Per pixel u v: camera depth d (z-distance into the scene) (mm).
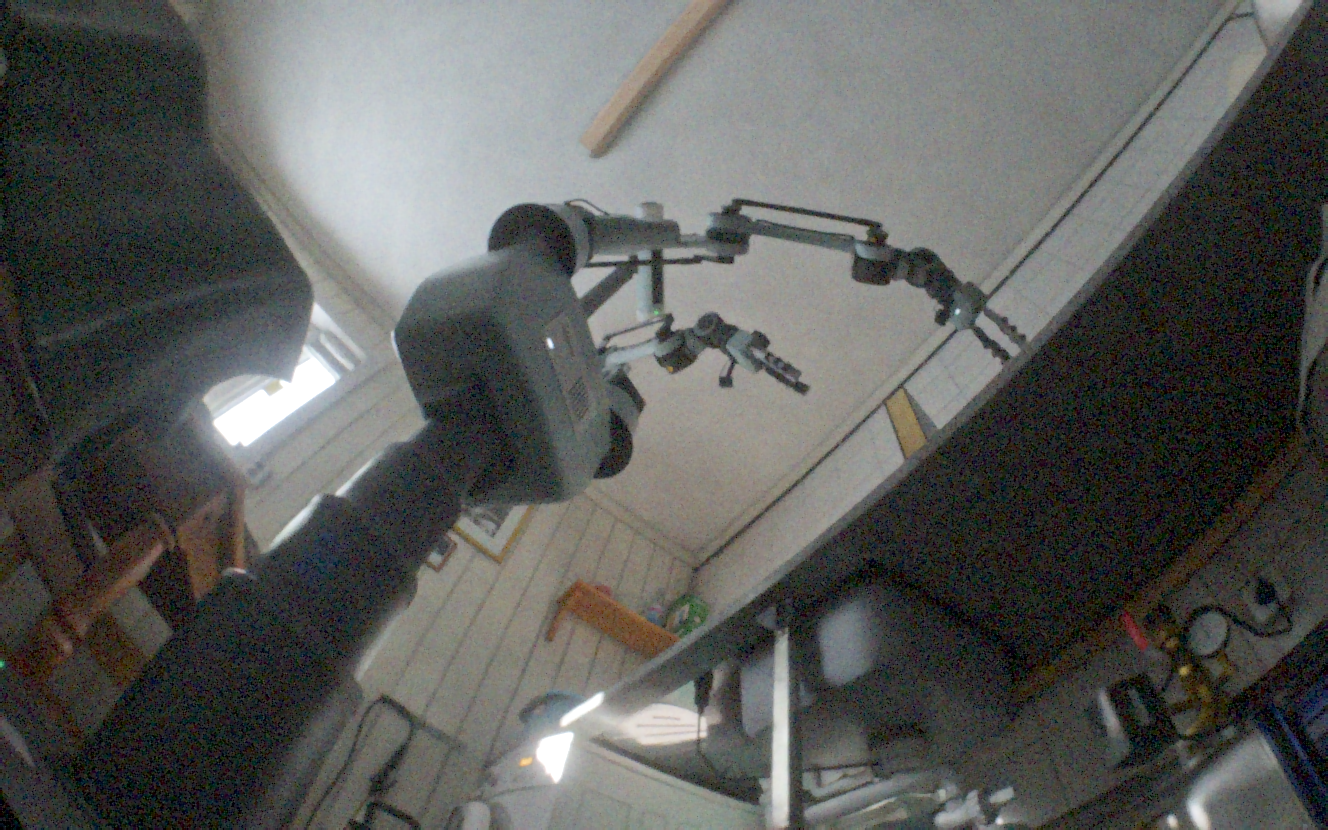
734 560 2312
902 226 2015
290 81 1718
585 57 1787
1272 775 237
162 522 348
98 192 271
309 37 1649
